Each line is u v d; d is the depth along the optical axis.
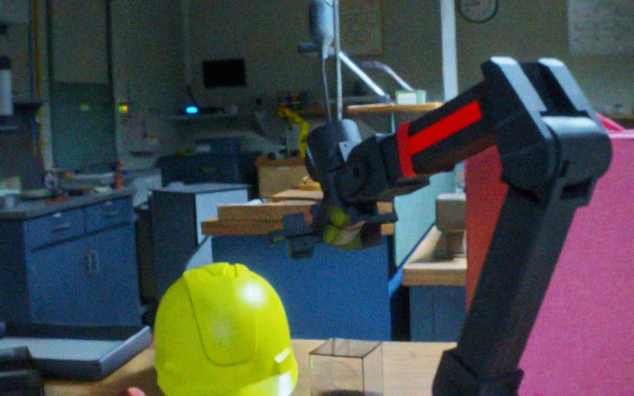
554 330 0.883
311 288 2.479
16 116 4.378
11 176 4.223
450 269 2.359
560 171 0.668
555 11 5.865
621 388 0.907
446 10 4.299
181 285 1.173
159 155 6.243
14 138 4.361
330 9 2.507
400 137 0.830
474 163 0.970
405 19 6.142
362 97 5.946
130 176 5.009
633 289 0.895
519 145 0.673
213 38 6.525
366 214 0.939
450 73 4.335
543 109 0.671
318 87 6.366
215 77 6.468
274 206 2.464
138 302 4.577
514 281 0.716
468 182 1.001
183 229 4.478
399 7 6.142
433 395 0.801
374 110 2.358
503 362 0.765
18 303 3.548
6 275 3.547
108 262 4.247
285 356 1.157
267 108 6.485
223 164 5.927
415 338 2.428
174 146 6.517
